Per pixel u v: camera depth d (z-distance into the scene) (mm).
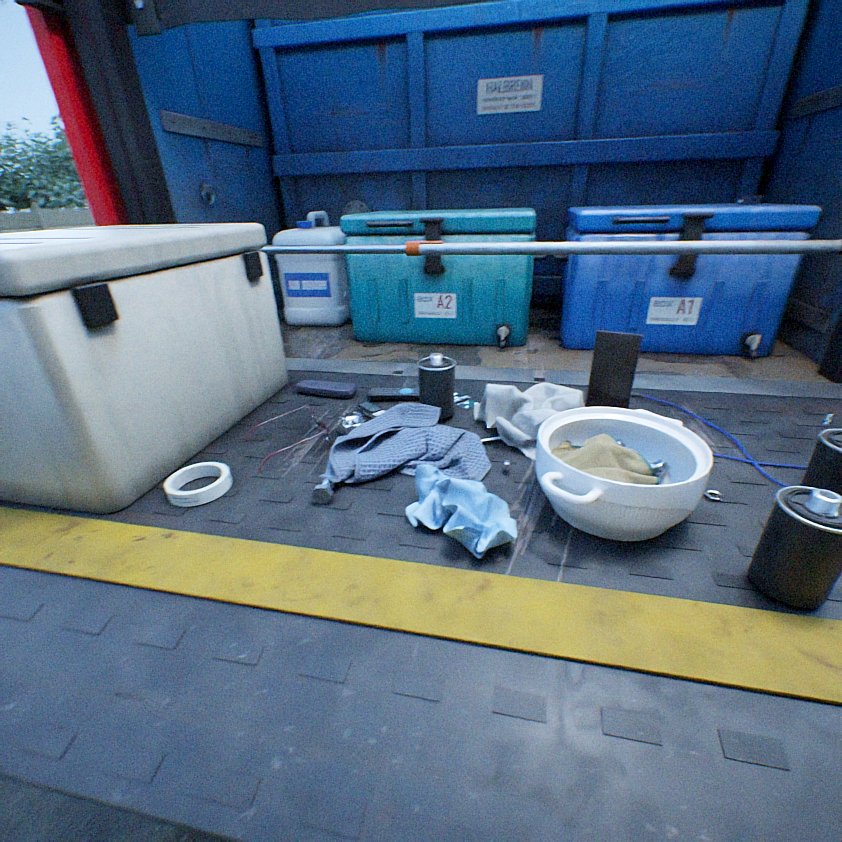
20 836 930
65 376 599
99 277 636
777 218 1114
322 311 1651
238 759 414
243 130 1635
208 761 414
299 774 402
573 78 1505
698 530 630
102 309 627
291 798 390
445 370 896
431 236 1281
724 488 716
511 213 1244
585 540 617
